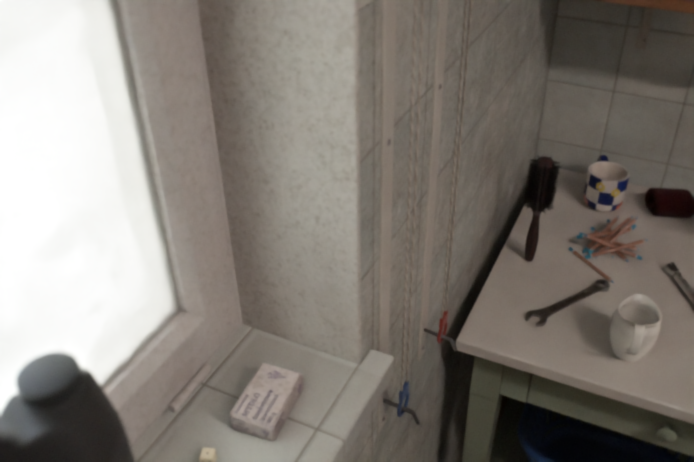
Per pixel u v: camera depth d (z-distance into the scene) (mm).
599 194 1491
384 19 646
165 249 723
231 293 822
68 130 561
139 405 707
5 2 477
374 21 634
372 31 636
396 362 1003
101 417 447
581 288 1316
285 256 801
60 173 565
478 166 1173
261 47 657
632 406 1161
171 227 704
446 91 895
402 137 784
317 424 769
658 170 1597
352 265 760
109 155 612
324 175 708
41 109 531
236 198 786
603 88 1553
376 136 710
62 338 615
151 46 595
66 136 561
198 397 804
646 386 1112
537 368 1161
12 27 488
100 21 562
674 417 1085
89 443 430
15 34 492
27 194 539
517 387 1259
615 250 1372
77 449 421
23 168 529
